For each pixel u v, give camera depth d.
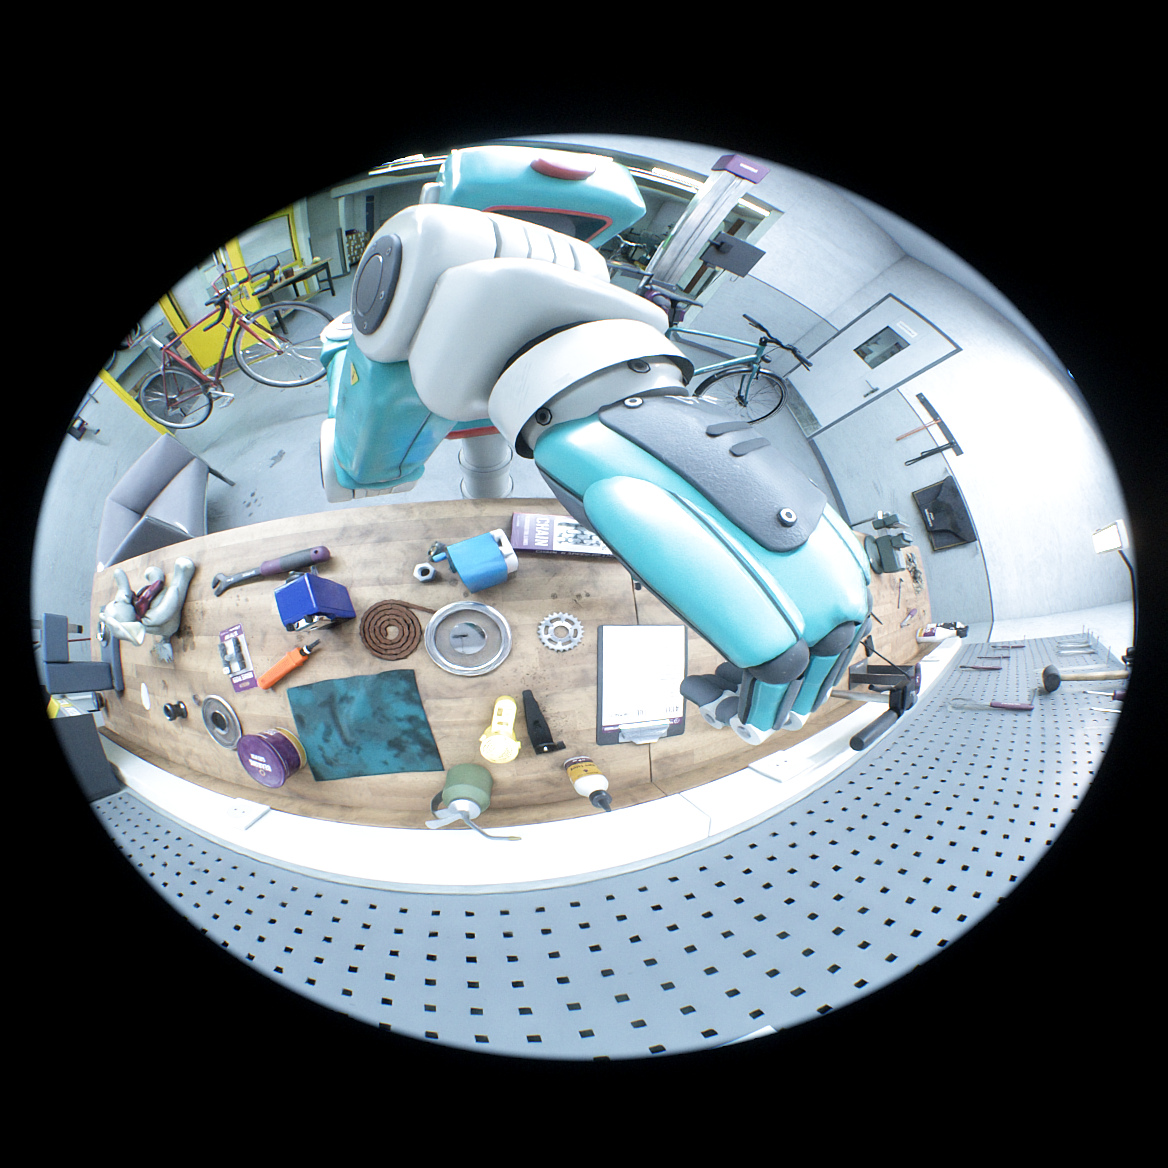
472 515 0.467
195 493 0.610
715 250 0.481
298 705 0.338
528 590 0.472
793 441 2.212
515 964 0.071
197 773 0.190
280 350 0.505
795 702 0.052
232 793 0.204
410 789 0.365
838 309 1.030
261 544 0.355
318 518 0.395
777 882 0.148
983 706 0.257
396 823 0.304
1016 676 0.242
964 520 0.990
